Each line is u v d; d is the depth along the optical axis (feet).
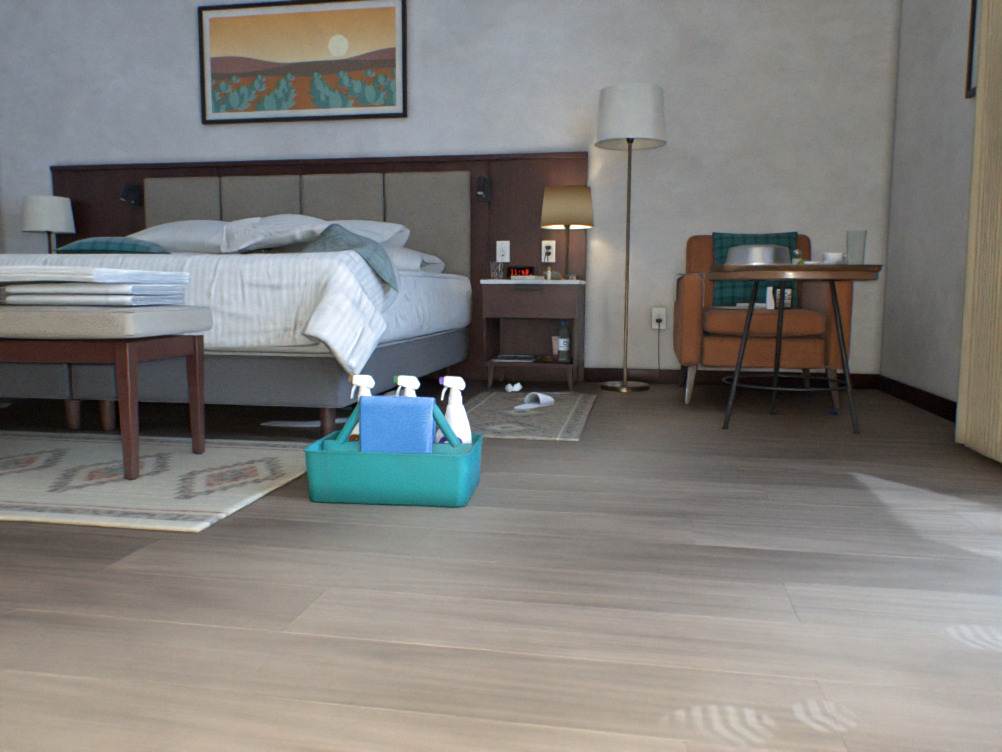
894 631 3.911
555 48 13.866
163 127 15.363
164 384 8.741
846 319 11.017
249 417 10.266
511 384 13.939
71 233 15.757
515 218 14.216
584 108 13.887
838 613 4.126
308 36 14.604
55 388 8.997
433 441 6.533
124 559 4.893
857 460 7.841
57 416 10.274
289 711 3.147
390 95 14.445
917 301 11.676
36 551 5.033
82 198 15.734
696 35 13.424
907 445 8.612
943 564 4.872
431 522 5.697
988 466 7.600
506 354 13.978
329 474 6.145
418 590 4.413
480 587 4.462
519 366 13.155
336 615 4.071
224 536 5.354
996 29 7.584
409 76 14.386
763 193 13.502
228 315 8.370
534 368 14.449
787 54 13.198
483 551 5.073
